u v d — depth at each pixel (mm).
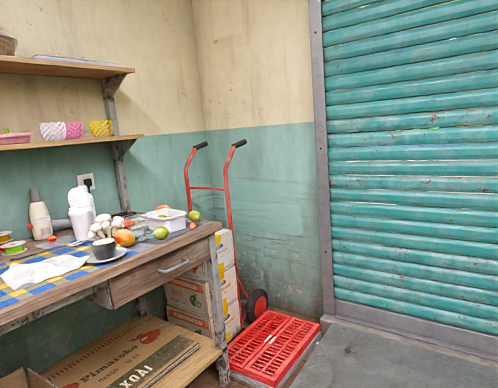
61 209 1658
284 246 2239
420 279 1736
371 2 1613
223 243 1952
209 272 1564
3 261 1253
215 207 2529
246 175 2303
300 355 1808
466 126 1502
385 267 1821
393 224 1752
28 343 1564
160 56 2094
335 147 1864
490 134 1445
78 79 1698
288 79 1987
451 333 1690
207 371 1804
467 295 1619
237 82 2196
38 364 1602
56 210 1639
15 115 1485
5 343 1490
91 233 1353
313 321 2177
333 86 1789
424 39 1516
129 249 1268
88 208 1422
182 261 1393
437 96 1533
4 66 1325
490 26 1376
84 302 1769
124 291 1181
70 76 1642
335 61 1770
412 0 1511
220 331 1608
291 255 2221
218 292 1585
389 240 1780
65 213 1674
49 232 1510
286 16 1918
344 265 1970
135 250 1251
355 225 1871
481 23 1389
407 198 1687
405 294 1788
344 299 2006
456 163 1541
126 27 1899
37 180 1567
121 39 1878
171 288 2031
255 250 2389
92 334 1812
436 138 1563
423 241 1684
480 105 1449
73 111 1685
